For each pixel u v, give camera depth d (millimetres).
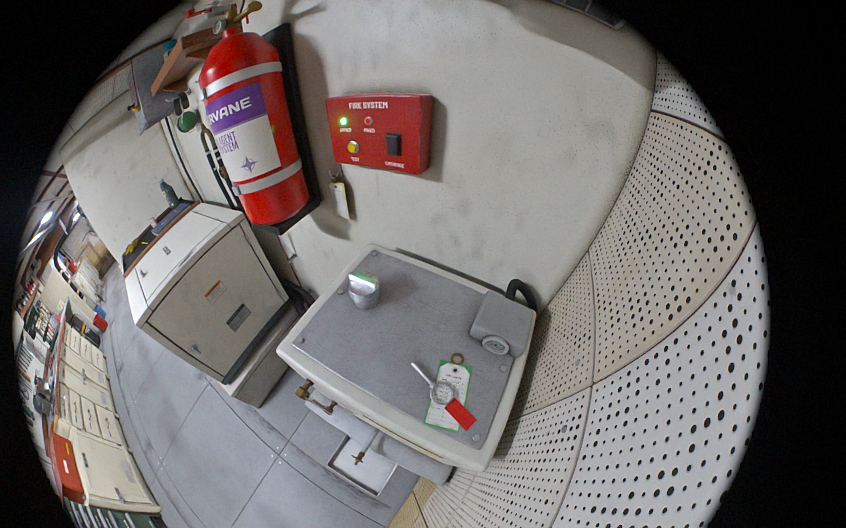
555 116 189
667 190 90
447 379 354
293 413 1196
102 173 343
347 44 207
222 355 876
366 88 286
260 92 237
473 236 457
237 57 147
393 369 368
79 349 788
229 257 740
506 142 270
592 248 300
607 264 236
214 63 134
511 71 166
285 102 304
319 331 410
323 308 437
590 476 119
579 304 305
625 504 62
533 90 175
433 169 381
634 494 60
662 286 110
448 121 289
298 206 491
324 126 393
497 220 396
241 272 824
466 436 306
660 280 114
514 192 333
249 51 150
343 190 505
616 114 118
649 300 129
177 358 1370
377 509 912
